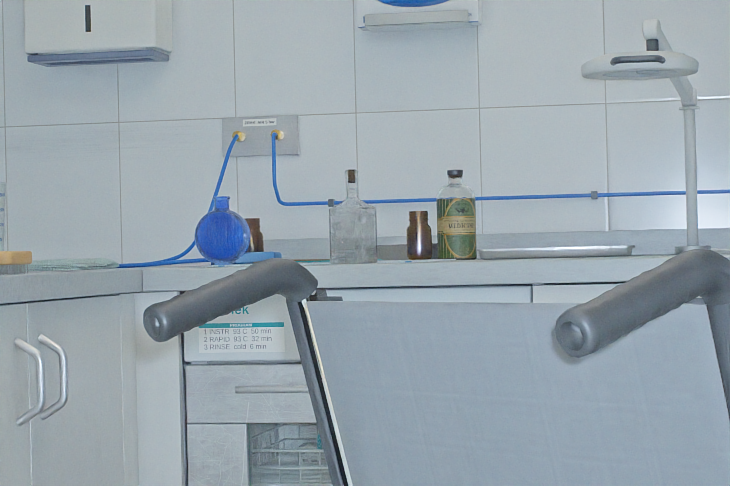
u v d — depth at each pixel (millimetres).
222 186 3651
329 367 1464
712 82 3466
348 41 3602
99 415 2865
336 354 1451
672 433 1211
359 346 1424
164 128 3674
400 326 1380
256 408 3026
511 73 3540
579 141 3515
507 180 3541
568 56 3519
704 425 1191
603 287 2908
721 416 1181
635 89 3494
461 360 1340
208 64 3657
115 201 3694
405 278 2949
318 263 3104
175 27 3670
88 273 2772
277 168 3629
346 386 1453
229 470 3034
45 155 3723
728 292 1143
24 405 2550
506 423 1325
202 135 3659
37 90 3726
